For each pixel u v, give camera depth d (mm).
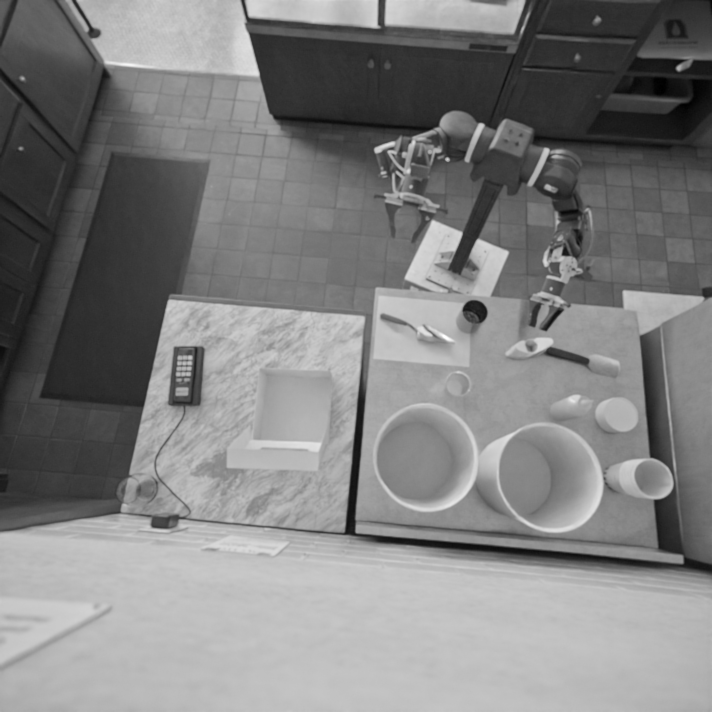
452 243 1934
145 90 2746
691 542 1162
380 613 538
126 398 2218
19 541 772
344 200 2545
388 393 1329
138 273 2404
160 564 686
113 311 2343
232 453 975
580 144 2666
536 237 2491
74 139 2440
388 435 1291
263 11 2081
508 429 1303
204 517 1221
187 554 777
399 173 1067
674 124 2548
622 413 1273
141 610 475
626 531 1229
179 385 1282
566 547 1123
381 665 389
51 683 318
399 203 1034
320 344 1358
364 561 863
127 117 2693
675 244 2485
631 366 1358
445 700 338
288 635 440
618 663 451
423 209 1022
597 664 442
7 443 2161
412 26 2025
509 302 1412
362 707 317
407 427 1297
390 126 2670
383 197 1040
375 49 2130
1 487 2073
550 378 1345
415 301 1410
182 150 2632
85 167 2591
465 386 1293
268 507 1229
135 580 587
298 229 2492
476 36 2038
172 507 1227
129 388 2232
